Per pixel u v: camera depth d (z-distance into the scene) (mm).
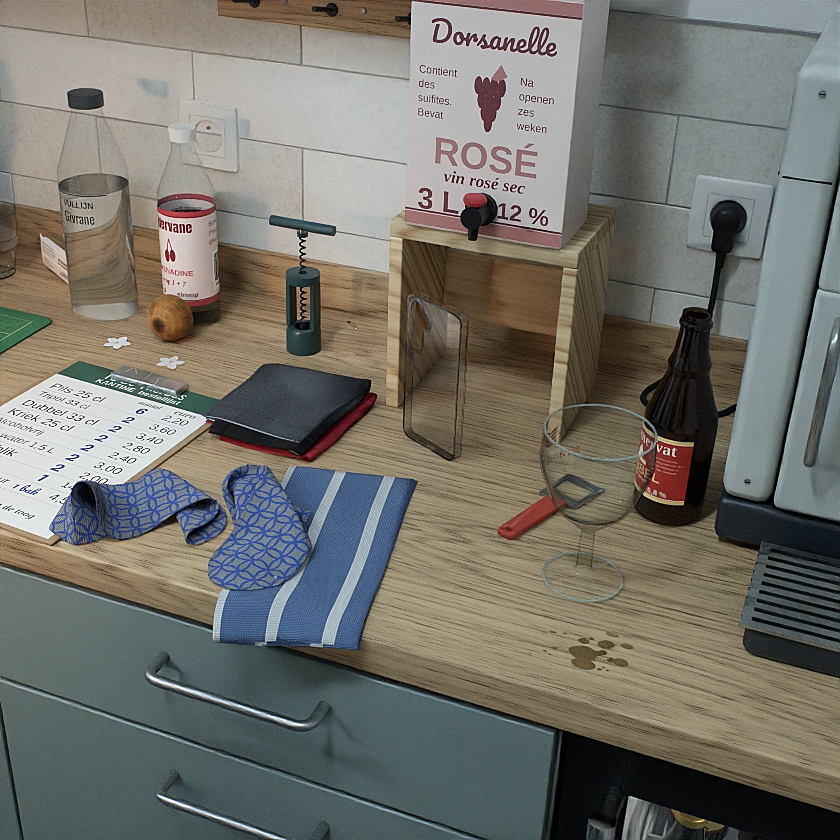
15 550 1119
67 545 1102
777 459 1082
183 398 1345
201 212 1447
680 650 1003
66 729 1216
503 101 1146
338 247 1545
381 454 1261
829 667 974
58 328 1499
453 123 1174
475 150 1178
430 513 1168
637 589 1074
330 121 1472
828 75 923
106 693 1167
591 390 1396
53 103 1612
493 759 1014
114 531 1114
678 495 1142
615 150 1356
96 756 1217
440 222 1225
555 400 1270
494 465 1250
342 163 1490
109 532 1107
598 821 951
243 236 1592
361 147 1471
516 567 1096
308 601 1034
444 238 1236
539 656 990
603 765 995
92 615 1125
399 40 1395
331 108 1464
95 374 1388
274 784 1133
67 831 1293
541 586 1073
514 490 1209
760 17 1245
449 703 1005
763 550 1075
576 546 1128
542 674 971
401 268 1271
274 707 1087
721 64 1274
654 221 1375
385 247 1520
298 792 1125
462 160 1187
